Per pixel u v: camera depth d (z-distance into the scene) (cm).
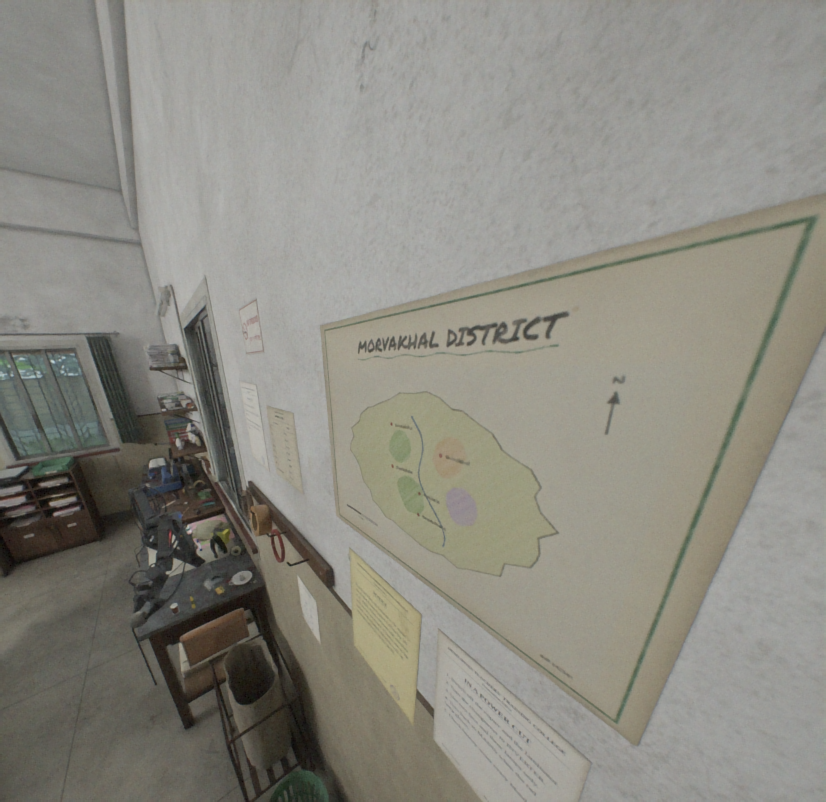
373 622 61.3
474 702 40.6
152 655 209.2
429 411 35.1
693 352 17.2
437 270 30.0
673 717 22.2
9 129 221.5
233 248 79.7
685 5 14.9
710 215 15.7
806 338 14.2
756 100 13.9
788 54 13.0
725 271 15.7
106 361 329.2
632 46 16.5
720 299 16.0
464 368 29.9
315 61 37.5
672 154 16.3
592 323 20.7
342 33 32.9
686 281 16.8
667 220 16.9
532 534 28.0
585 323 21.0
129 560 313.7
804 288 13.9
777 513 16.1
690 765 22.0
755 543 17.0
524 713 33.8
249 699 159.1
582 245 20.3
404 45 27.4
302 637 119.7
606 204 18.8
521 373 25.4
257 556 166.5
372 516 51.7
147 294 346.8
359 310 41.7
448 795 52.4
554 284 22.0
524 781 36.3
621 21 16.7
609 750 26.8
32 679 197.2
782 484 15.8
